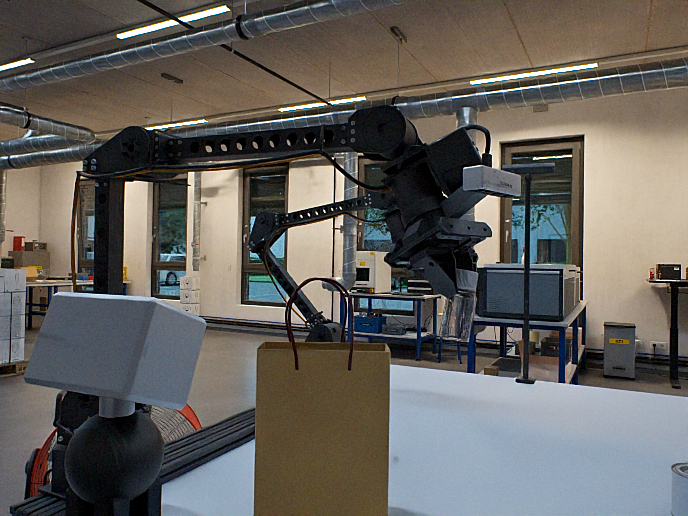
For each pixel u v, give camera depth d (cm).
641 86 413.3
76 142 615.1
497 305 431.0
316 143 70.6
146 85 686.3
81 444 14.9
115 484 14.7
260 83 670.7
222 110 796.2
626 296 646.3
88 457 14.7
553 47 543.9
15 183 1147.1
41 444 360.9
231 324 926.2
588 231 667.6
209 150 964.3
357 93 705.2
